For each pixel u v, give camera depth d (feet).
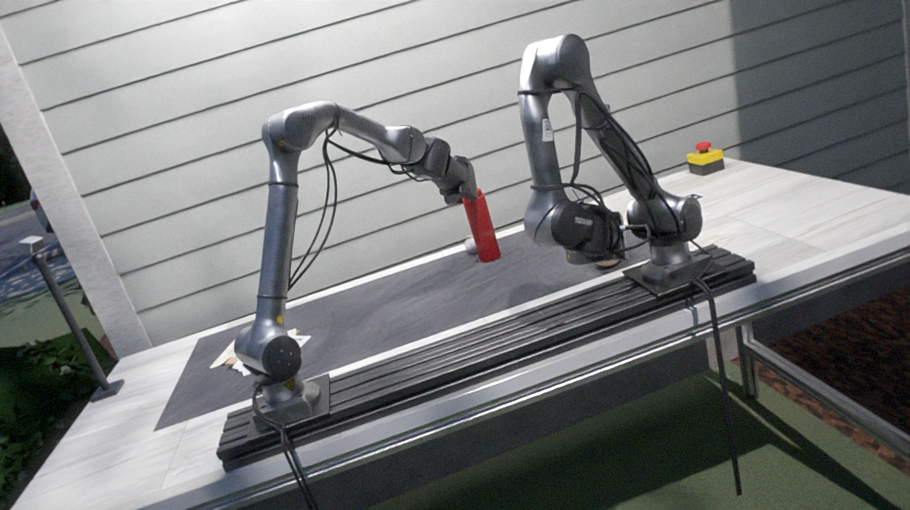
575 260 3.541
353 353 3.979
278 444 3.094
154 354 5.031
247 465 3.089
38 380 7.447
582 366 3.255
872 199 3.951
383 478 6.472
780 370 5.711
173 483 3.118
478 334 3.448
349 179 5.578
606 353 3.262
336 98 5.369
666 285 3.319
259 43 5.105
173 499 3.015
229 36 5.043
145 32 4.900
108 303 5.337
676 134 6.239
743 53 6.173
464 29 5.466
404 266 5.355
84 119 4.950
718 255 3.527
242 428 3.189
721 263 3.422
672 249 3.322
